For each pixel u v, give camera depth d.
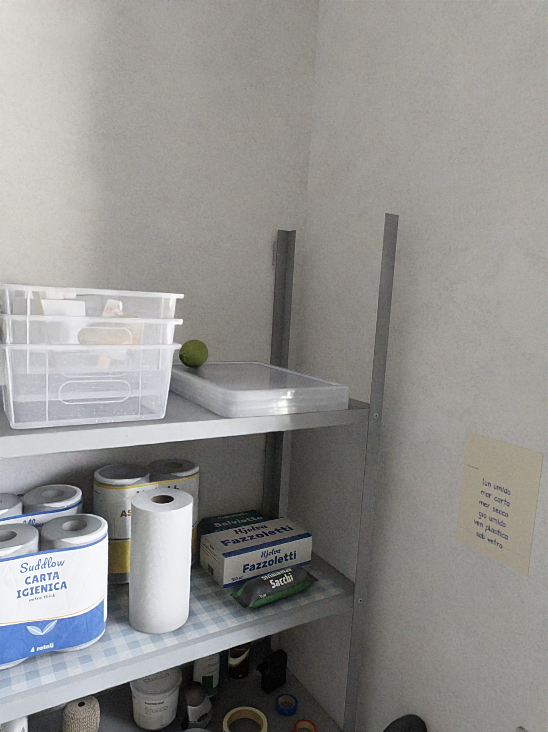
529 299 0.857
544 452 0.840
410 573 1.094
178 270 1.233
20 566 0.821
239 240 1.304
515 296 0.878
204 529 1.285
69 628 0.871
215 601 1.051
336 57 1.271
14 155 1.028
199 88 1.199
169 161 1.186
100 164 1.112
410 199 1.075
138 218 1.169
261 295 1.358
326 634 1.349
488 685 0.937
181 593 0.956
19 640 0.836
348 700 1.139
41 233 1.072
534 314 0.850
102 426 0.795
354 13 1.211
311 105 1.355
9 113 1.014
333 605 1.080
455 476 0.991
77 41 1.057
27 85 1.023
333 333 1.301
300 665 1.455
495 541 0.918
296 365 1.444
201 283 1.267
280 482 1.411
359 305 1.216
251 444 1.405
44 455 1.136
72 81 1.063
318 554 1.372
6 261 1.047
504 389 0.899
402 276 1.098
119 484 1.060
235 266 1.308
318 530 1.370
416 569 1.079
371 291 1.180
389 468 1.141
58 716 1.192
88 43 1.068
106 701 1.243
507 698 0.905
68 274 1.110
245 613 1.017
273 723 1.207
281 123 1.318
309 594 1.095
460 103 0.965
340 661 1.301
